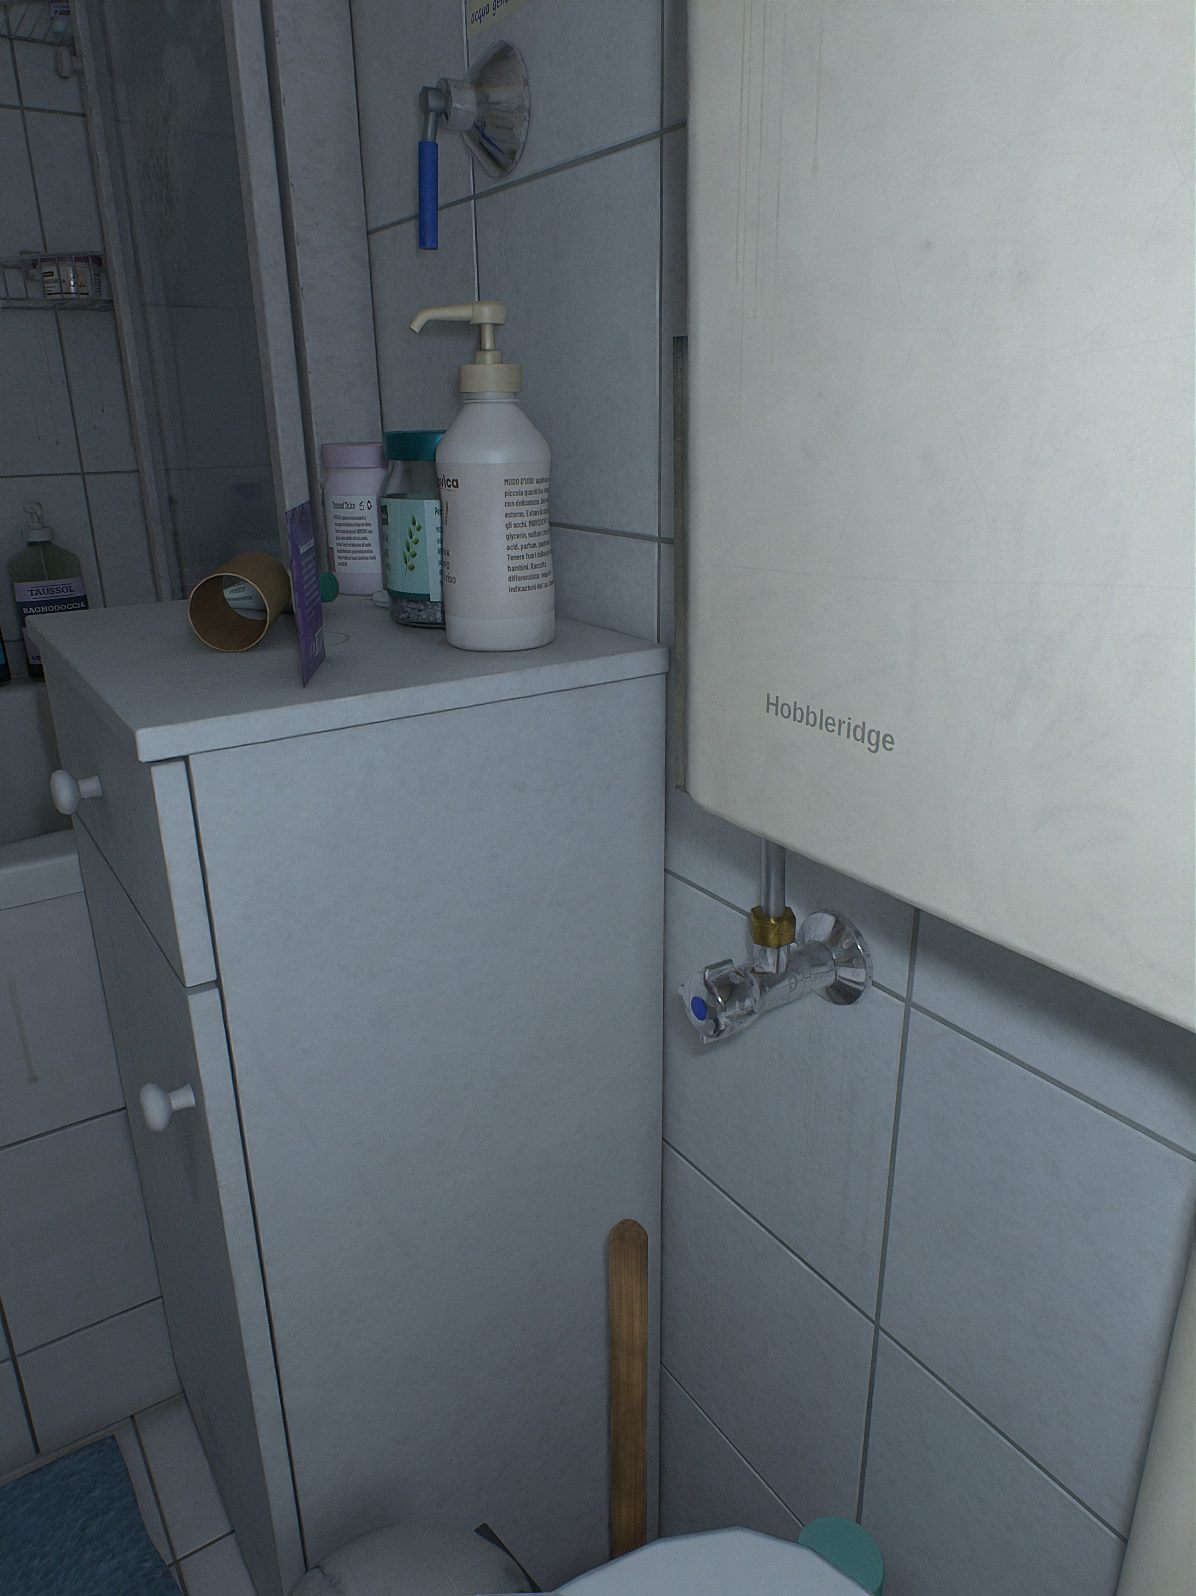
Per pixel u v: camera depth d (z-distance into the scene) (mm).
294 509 538
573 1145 702
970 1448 554
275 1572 684
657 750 648
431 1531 655
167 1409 1025
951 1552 583
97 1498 926
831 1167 603
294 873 542
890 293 278
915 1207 553
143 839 545
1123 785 253
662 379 590
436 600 672
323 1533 677
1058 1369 495
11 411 1334
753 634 350
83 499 1403
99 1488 934
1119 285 229
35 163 1278
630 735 634
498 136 651
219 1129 560
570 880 639
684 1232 752
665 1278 788
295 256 831
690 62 321
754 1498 745
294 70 793
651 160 562
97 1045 901
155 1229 888
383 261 842
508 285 700
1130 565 240
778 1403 696
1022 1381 515
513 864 614
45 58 1256
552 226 646
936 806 301
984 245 253
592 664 600
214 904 523
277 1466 643
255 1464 661
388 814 561
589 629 677
